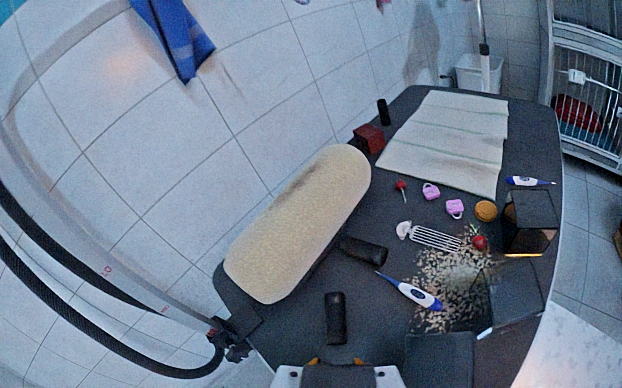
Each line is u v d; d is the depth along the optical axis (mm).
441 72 1277
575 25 354
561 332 190
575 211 650
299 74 600
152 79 363
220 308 650
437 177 441
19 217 167
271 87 558
